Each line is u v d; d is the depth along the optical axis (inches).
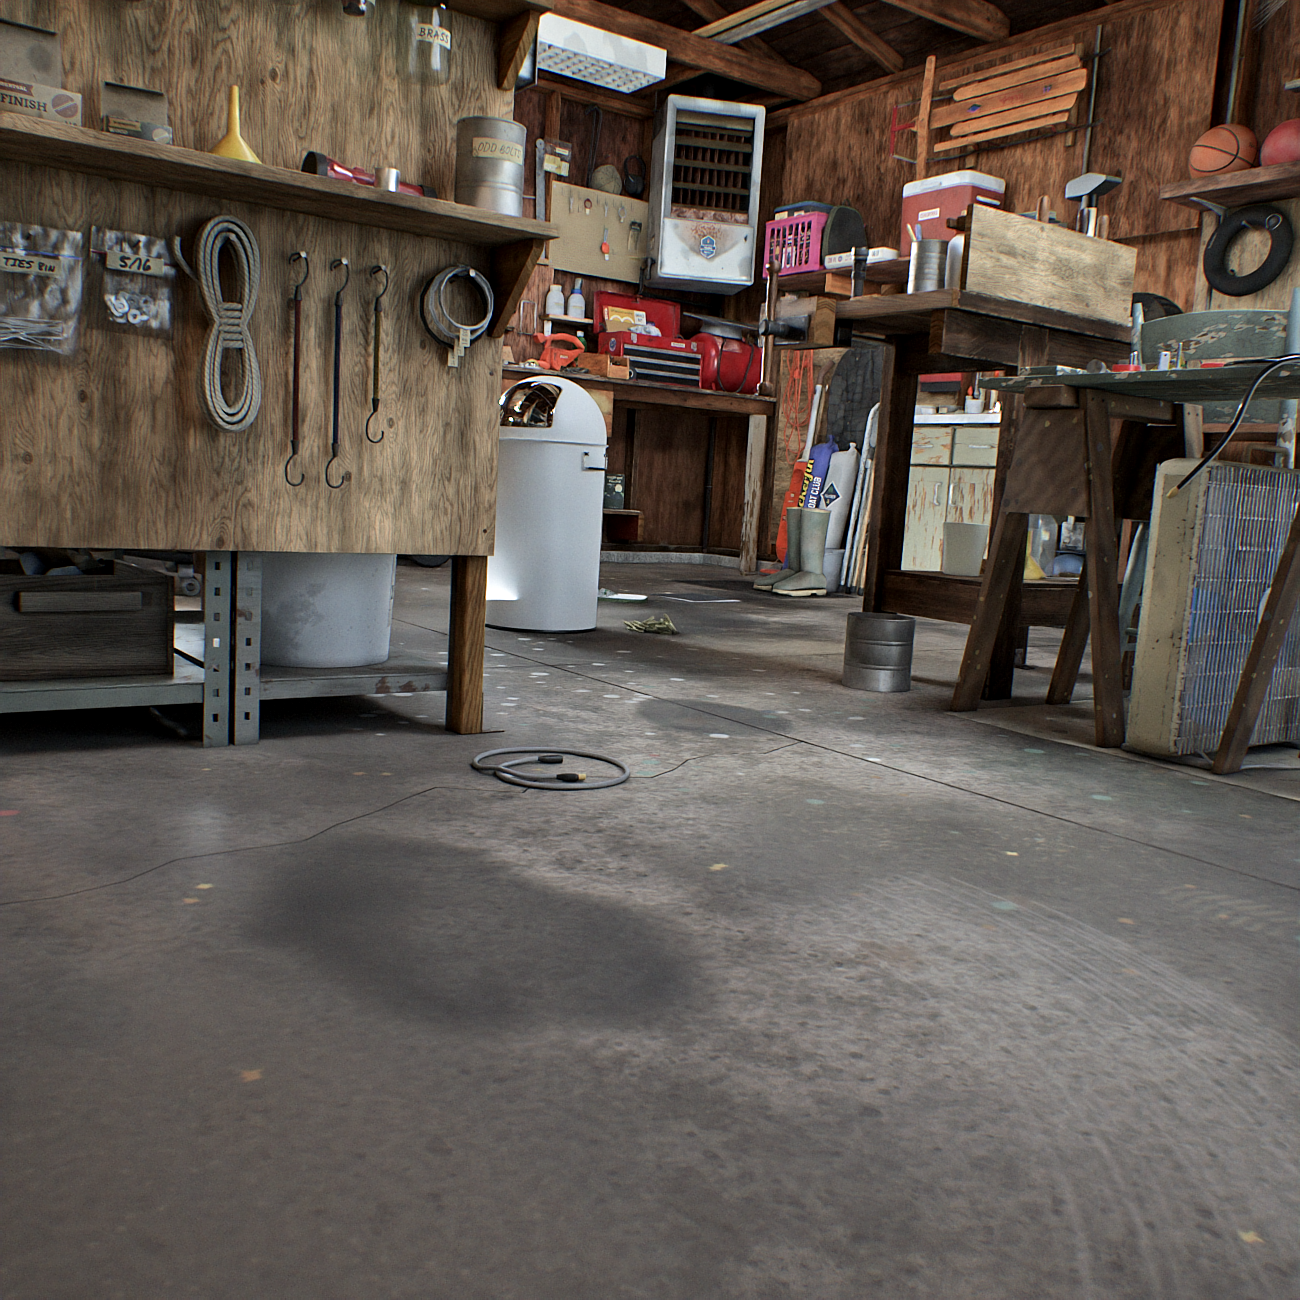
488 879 51.89
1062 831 65.51
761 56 245.02
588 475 136.20
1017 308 101.74
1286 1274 27.96
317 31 67.88
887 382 116.54
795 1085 35.47
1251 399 91.91
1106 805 71.99
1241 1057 39.16
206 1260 26.09
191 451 67.22
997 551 96.92
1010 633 108.73
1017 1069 37.35
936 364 112.89
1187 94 184.43
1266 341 95.81
